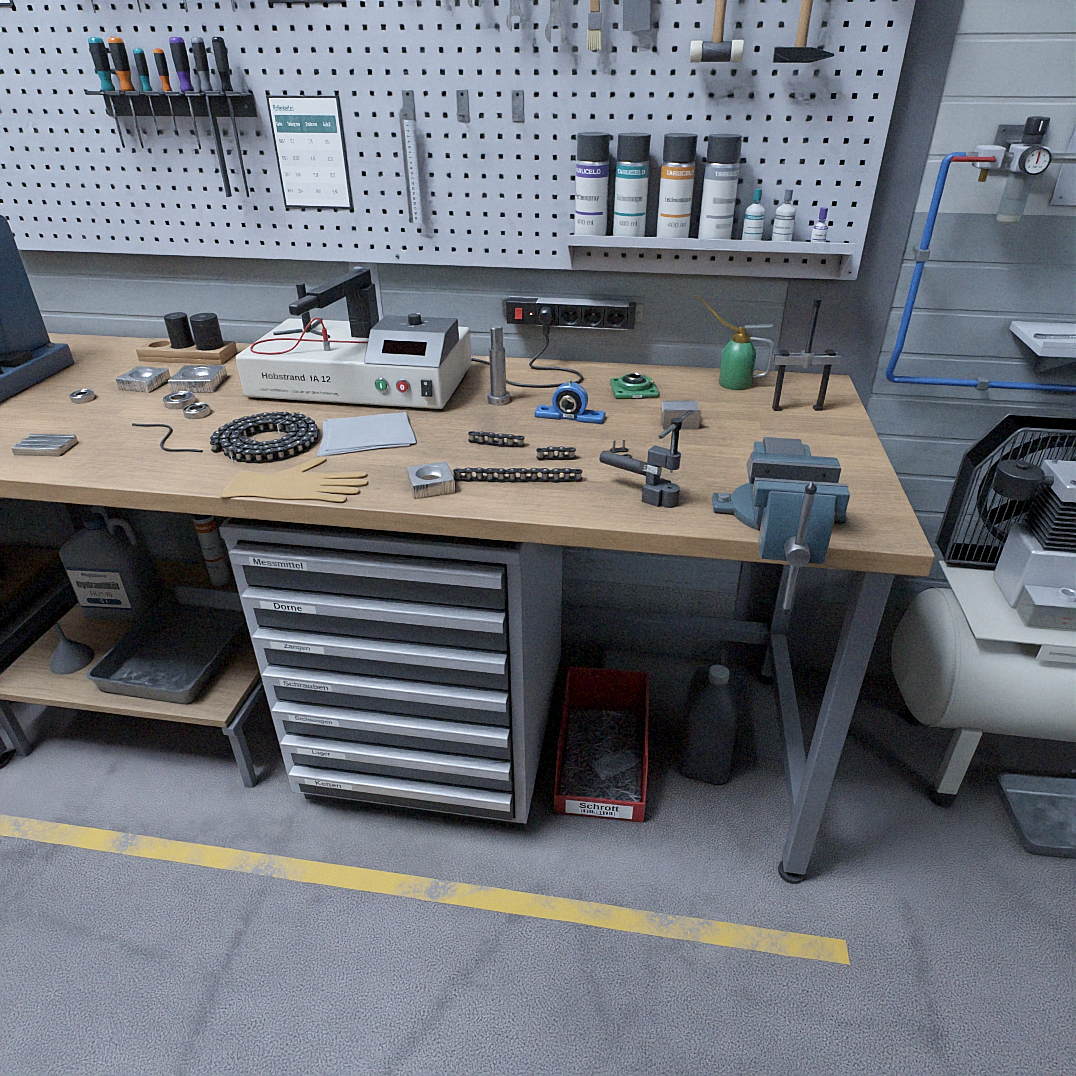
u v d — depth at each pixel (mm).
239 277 1875
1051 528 1581
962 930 1584
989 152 1423
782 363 1532
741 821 1806
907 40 1419
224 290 1899
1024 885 1667
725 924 1596
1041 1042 1407
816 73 1470
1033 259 1580
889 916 1609
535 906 1630
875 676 2207
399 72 1554
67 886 1674
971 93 1448
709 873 1694
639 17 1426
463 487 1325
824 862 1715
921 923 1596
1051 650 1587
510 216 1668
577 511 1257
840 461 1400
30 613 2177
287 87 1602
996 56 1413
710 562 2095
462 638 1454
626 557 2129
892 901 1637
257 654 1581
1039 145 1427
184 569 2260
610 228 1648
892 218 1578
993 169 1501
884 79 1432
